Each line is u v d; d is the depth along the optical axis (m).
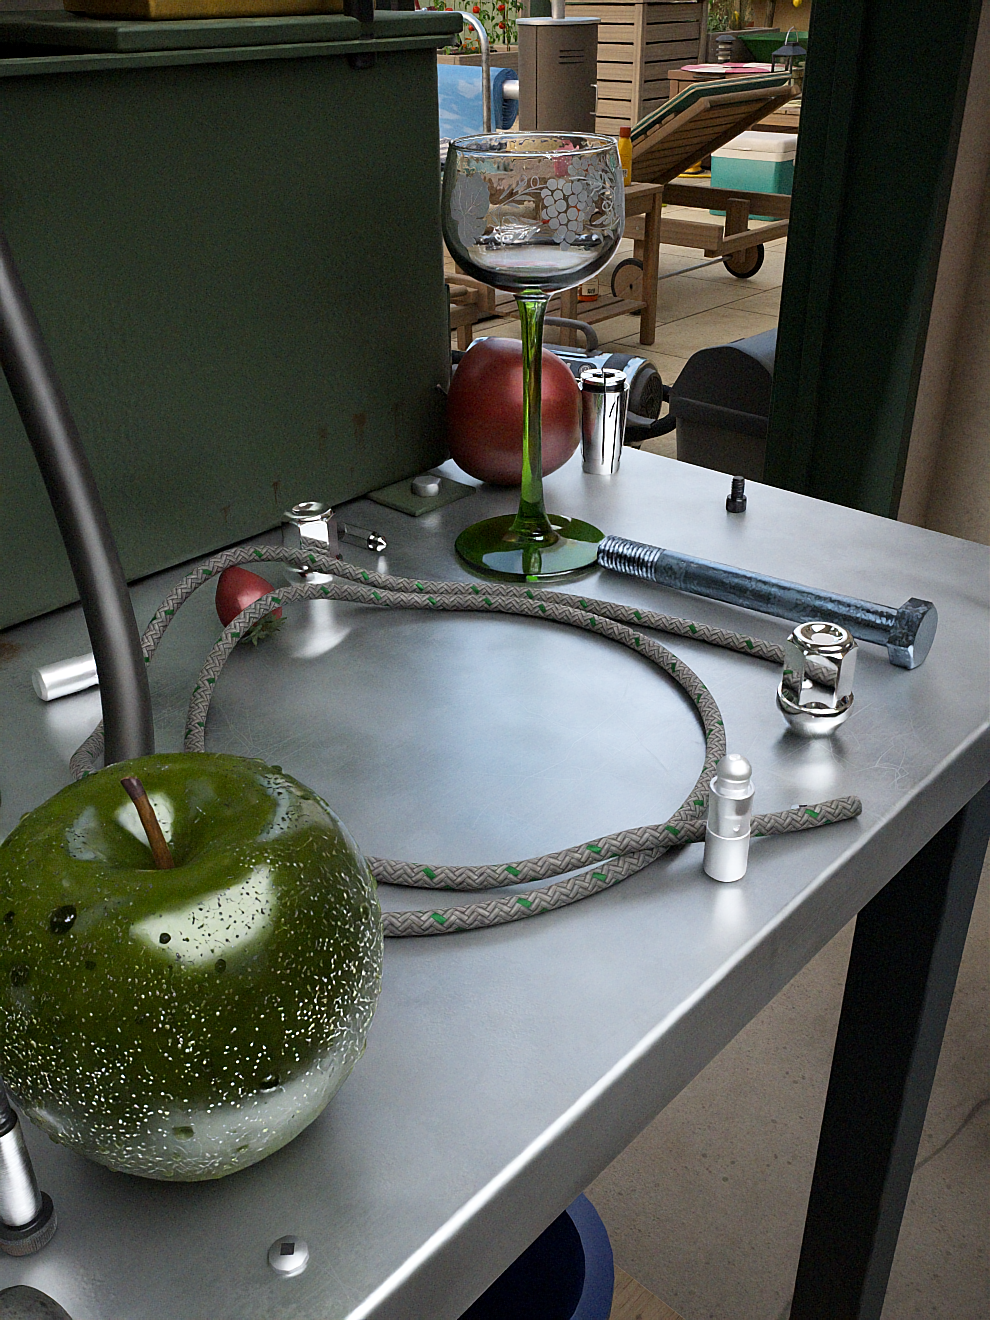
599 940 0.311
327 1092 0.237
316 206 0.494
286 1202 0.246
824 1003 1.380
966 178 1.549
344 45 0.469
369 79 0.493
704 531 0.536
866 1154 0.638
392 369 0.553
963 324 1.681
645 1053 0.281
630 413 2.665
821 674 0.376
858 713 0.404
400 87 0.505
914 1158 0.665
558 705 0.410
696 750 0.386
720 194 4.466
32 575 0.454
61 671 0.412
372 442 0.559
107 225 0.431
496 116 7.149
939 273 1.583
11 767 0.382
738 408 1.957
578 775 0.375
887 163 1.540
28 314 0.354
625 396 0.579
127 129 0.425
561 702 0.412
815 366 1.698
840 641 0.375
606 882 0.325
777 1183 1.178
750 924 0.316
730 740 0.391
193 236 0.457
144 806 0.233
